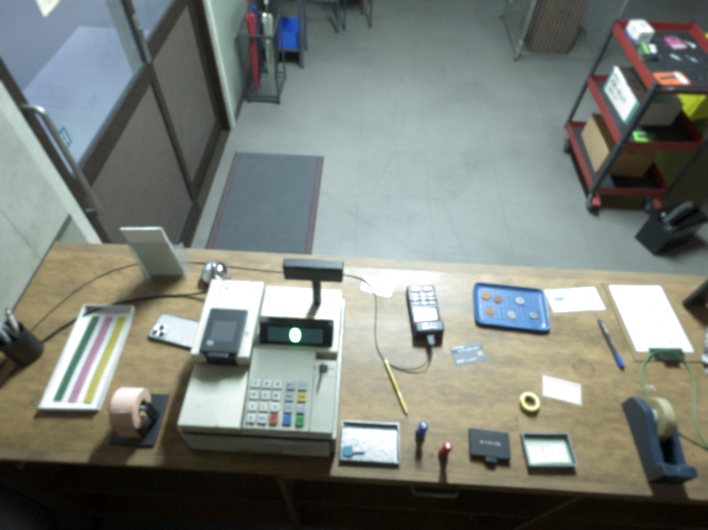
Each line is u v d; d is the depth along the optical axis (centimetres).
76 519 157.7
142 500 171.9
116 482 142.0
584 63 390.9
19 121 121.6
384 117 336.9
